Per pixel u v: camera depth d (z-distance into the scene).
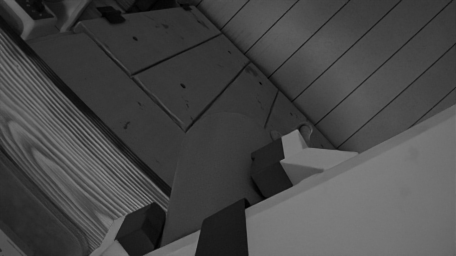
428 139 0.060
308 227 0.058
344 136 1.145
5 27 0.363
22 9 0.736
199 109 0.608
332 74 1.101
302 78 1.119
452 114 0.062
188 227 0.100
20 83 0.369
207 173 0.116
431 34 1.021
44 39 0.469
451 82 1.046
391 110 1.100
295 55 1.104
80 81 0.428
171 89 0.585
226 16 1.106
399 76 1.069
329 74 1.103
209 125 0.138
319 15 1.062
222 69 0.828
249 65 1.015
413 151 0.059
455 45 1.016
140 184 0.376
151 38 0.665
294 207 0.064
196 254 0.061
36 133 0.381
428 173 0.053
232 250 0.055
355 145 1.147
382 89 1.088
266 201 0.072
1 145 0.394
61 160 0.385
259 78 0.997
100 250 0.113
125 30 0.610
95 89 0.439
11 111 0.380
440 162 0.054
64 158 0.383
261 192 0.108
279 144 0.114
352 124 1.131
